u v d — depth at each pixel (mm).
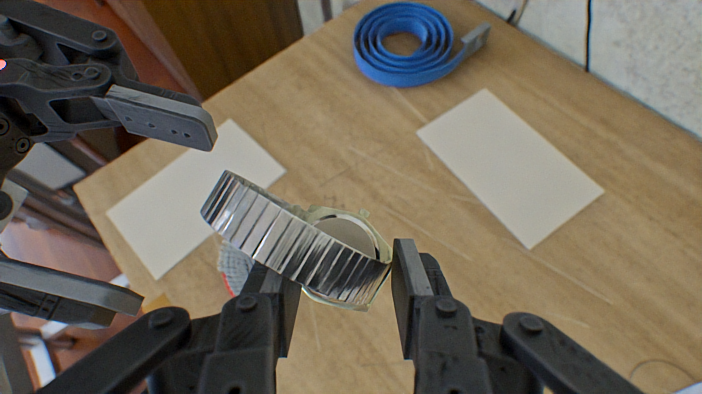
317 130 557
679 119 530
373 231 140
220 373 66
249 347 79
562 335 84
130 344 79
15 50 151
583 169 500
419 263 114
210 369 67
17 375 440
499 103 554
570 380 72
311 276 105
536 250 458
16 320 1237
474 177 505
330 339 429
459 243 468
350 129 554
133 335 82
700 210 465
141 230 504
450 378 65
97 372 72
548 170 502
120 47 151
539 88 563
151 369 77
